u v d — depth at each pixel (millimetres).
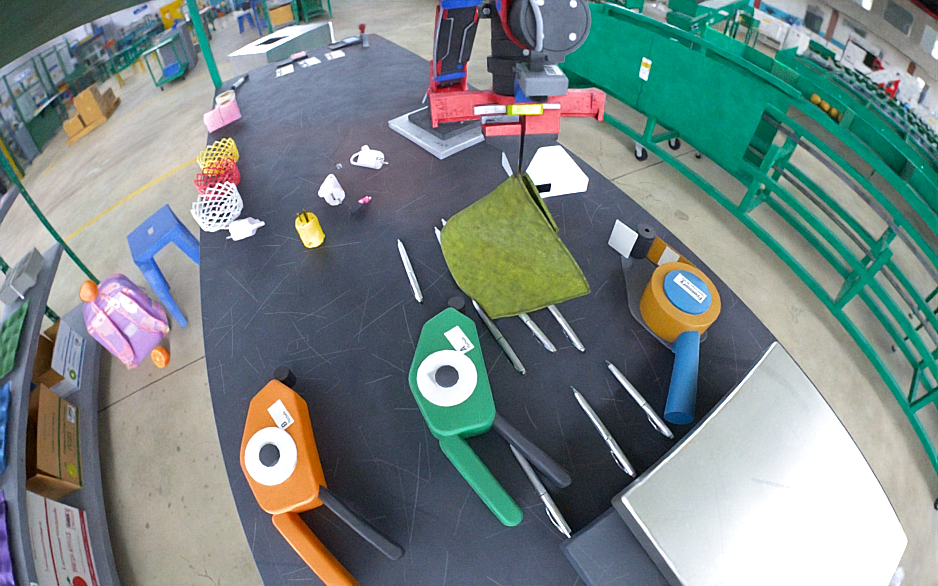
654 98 1845
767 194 1783
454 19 498
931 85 7208
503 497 333
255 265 569
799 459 271
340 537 331
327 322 500
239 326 496
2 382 617
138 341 1304
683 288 447
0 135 2593
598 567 270
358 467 382
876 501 212
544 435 404
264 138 847
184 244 1333
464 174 701
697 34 4964
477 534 338
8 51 71
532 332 484
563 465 381
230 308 516
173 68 4185
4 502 348
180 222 1438
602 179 694
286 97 1017
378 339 484
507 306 492
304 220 556
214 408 415
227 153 793
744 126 1420
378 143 785
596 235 597
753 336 470
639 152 2171
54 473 673
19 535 328
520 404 428
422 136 765
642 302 491
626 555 274
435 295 526
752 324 483
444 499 362
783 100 1434
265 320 502
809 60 2670
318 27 1797
